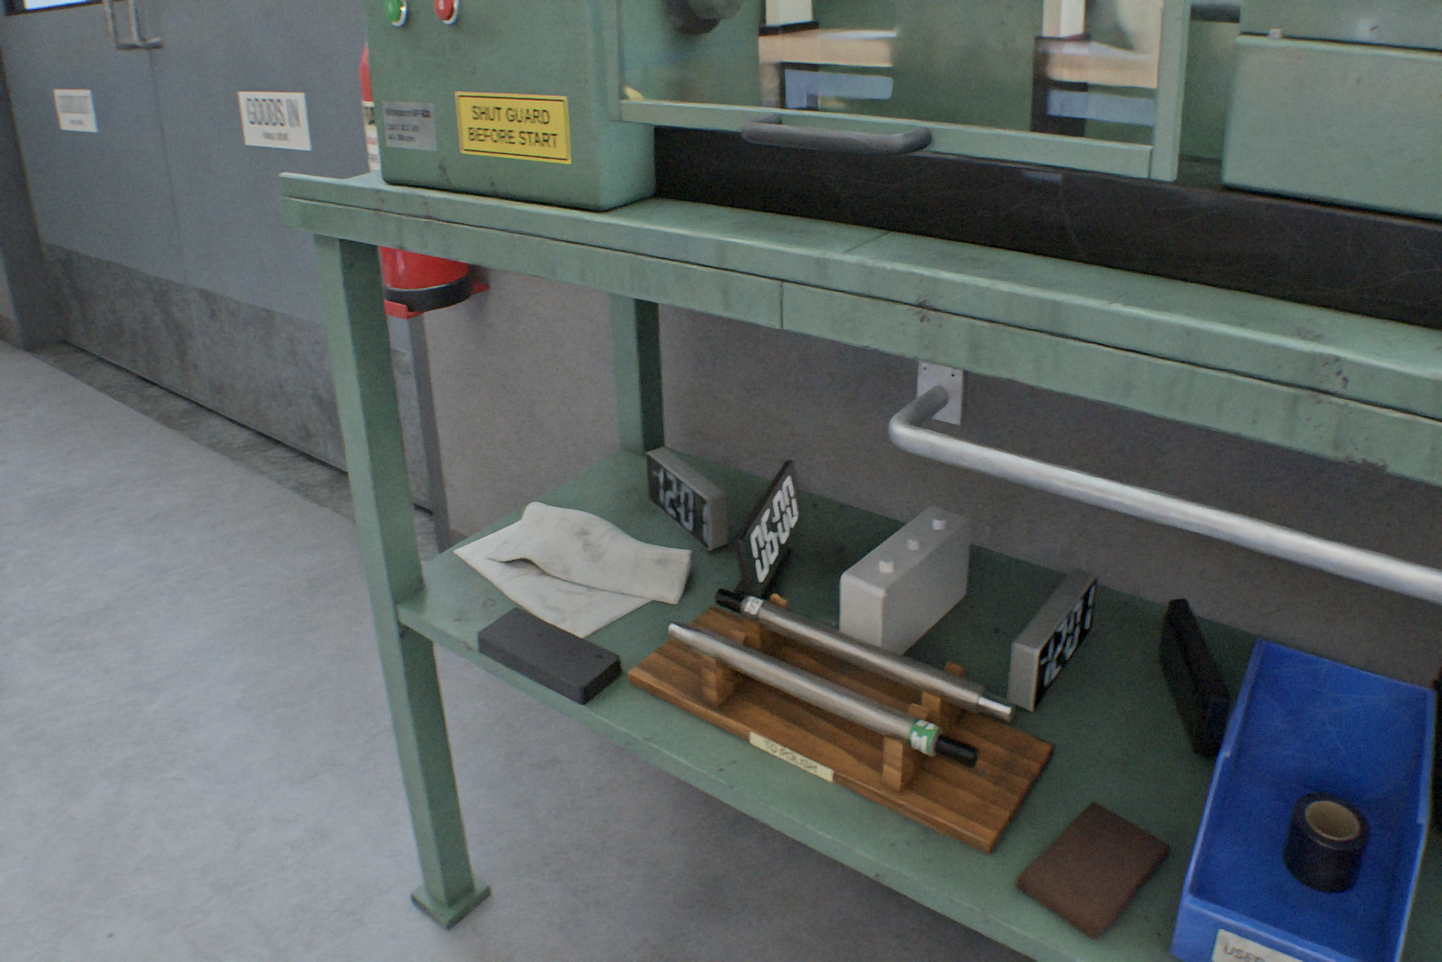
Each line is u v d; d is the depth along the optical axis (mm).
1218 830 841
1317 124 609
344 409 1132
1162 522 533
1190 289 667
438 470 2063
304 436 2633
